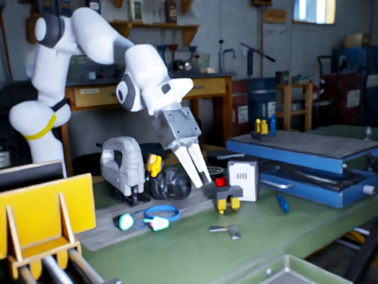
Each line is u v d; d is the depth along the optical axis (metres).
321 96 4.488
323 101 4.287
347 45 4.806
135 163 0.930
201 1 3.358
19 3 2.408
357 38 4.697
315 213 0.842
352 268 1.135
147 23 2.795
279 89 3.932
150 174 0.982
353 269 1.131
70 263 0.662
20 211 0.621
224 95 3.013
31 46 2.486
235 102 3.254
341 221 0.829
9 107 1.963
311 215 0.832
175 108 0.815
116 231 0.795
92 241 0.754
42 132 1.221
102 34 0.983
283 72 3.908
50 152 1.267
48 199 0.648
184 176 0.933
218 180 1.069
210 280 0.592
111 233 0.787
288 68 4.328
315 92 4.228
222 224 0.804
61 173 0.826
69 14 2.459
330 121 4.348
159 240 0.742
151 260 0.665
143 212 0.896
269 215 0.842
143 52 0.835
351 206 0.875
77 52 1.144
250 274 0.630
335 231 0.817
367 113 4.698
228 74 2.884
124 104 0.899
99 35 0.980
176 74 2.670
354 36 4.720
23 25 2.439
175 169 0.907
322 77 4.435
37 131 1.210
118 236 0.770
